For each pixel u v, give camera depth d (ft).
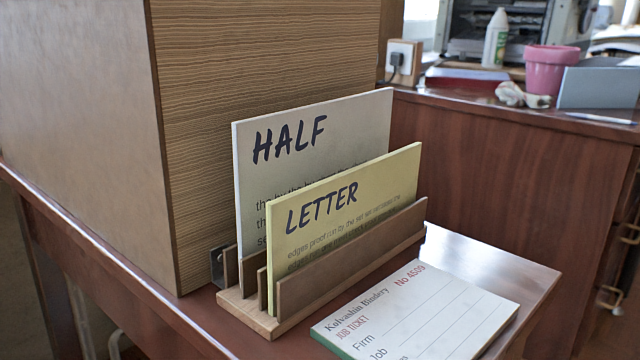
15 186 2.140
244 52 1.242
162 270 1.324
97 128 1.368
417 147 1.521
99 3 1.143
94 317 3.879
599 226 3.467
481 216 4.114
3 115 2.068
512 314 1.244
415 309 1.250
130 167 1.282
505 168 3.844
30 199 2.013
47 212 1.880
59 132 1.611
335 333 1.154
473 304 1.276
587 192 3.460
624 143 3.211
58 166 1.723
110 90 1.236
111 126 1.295
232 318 1.237
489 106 3.762
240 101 1.278
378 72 5.056
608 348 4.367
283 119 1.218
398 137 4.494
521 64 5.033
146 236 1.336
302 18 1.365
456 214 4.284
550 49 3.961
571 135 3.430
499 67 5.023
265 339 1.165
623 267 4.681
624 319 4.770
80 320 3.449
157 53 1.060
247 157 1.159
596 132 3.282
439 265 1.505
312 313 1.264
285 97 1.403
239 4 1.188
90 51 1.255
